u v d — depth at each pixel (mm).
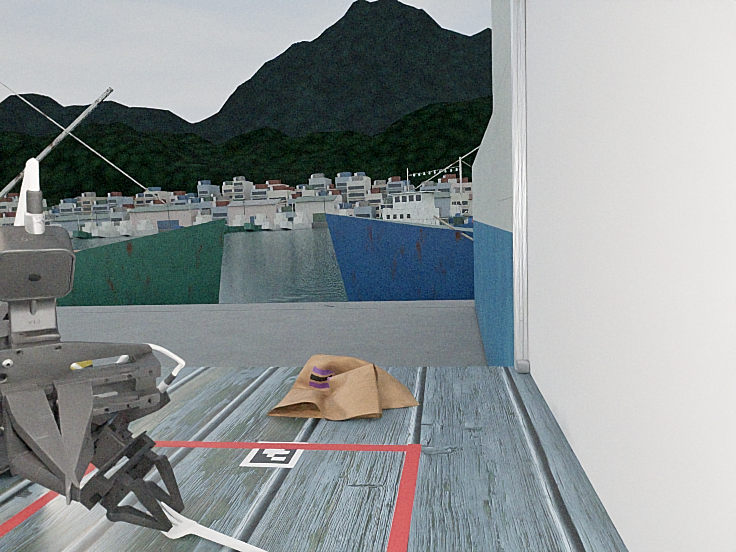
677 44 431
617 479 616
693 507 425
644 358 522
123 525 680
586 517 652
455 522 654
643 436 530
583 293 744
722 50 363
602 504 679
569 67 789
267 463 836
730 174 358
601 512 661
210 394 1189
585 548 593
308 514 686
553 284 946
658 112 472
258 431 966
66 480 282
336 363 1158
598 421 687
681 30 424
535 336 1151
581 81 724
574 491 713
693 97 407
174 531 654
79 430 306
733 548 367
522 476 760
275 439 928
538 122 1048
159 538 648
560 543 604
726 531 375
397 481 761
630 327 559
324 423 990
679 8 426
